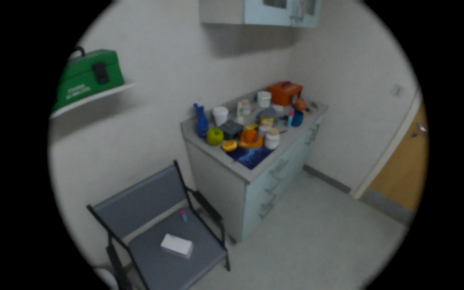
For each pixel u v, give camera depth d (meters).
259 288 1.086
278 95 1.304
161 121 0.833
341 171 1.686
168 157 0.970
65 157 0.551
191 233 0.939
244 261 1.232
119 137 0.701
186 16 0.680
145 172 0.889
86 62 0.366
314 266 1.197
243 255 1.268
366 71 1.155
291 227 1.458
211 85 0.978
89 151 0.622
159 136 0.862
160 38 0.647
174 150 0.982
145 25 0.579
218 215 0.843
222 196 1.029
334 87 1.376
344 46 1.177
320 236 1.389
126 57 0.585
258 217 1.271
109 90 0.439
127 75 0.618
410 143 1.135
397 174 1.303
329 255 1.258
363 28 1.026
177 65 0.763
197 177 1.172
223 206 1.096
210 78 0.949
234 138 0.926
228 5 0.600
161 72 0.721
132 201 0.759
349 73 1.245
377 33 0.977
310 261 1.229
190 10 0.679
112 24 0.491
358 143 1.444
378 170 1.399
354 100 1.312
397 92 1.056
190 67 0.820
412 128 1.084
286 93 1.246
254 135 0.854
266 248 1.314
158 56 0.677
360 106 1.300
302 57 1.437
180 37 0.709
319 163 1.829
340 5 1.044
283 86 1.321
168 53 0.704
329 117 1.527
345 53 1.196
